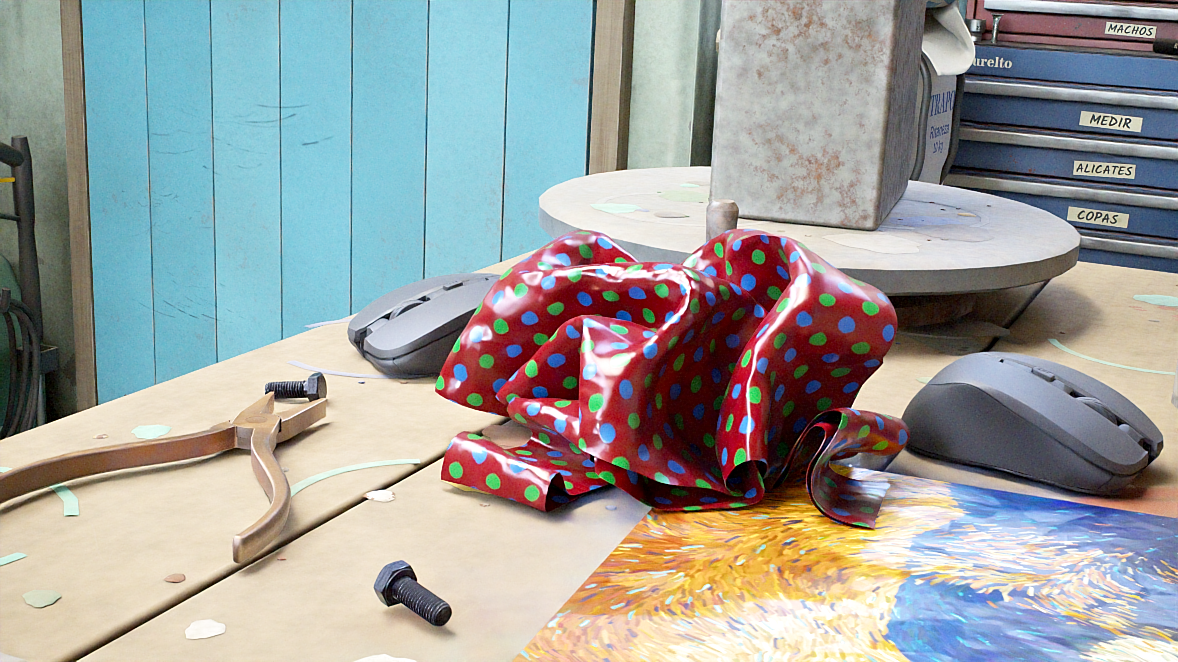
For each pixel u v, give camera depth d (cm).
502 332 61.1
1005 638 46.3
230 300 243.7
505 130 215.7
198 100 237.8
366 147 226.1
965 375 62.0
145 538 51.4
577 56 208.0
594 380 55.1
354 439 62.2
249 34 230.8
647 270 58.4
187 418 63.9
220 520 53.2
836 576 50.2
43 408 257.6
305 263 235.6
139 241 249.3
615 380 54.8
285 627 45.4
